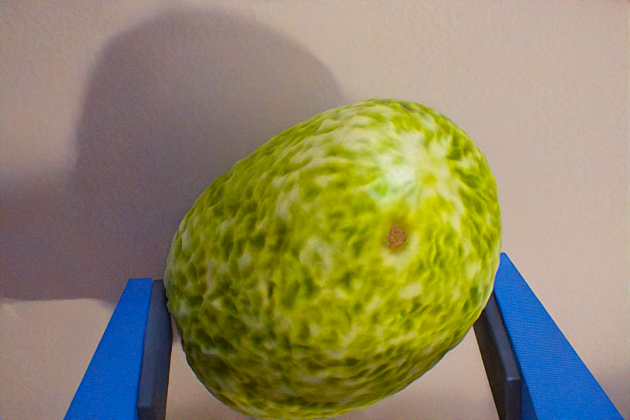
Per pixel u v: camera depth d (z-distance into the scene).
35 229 0.208
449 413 0.230
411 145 0.160
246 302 0.173
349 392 0.178
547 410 0.163
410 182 0.158
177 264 0.186
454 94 0.202
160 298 0.195
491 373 0.184
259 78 0.199
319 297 0.164
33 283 0.212
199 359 0.187
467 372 0.226
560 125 0.206
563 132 0.206
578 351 0.226
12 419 0.224
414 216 0.158
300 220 0.162
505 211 0.212
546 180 0.210
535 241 0.215
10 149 0.201
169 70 0.197
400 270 0.159
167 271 0.190
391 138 0.160
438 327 0.169
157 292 0.196
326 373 0.173
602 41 0.200
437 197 0.159
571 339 0.225
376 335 0.166
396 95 0.201
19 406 0.223
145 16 0.193
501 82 0.202
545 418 0.162
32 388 0.221
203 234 0.180
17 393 0.222
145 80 0.197
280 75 0.199
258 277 0.169
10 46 0.193
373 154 0.159
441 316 0.167
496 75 0.201
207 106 0.200
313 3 0.194
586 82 0.203
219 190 0.182
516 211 0.212
